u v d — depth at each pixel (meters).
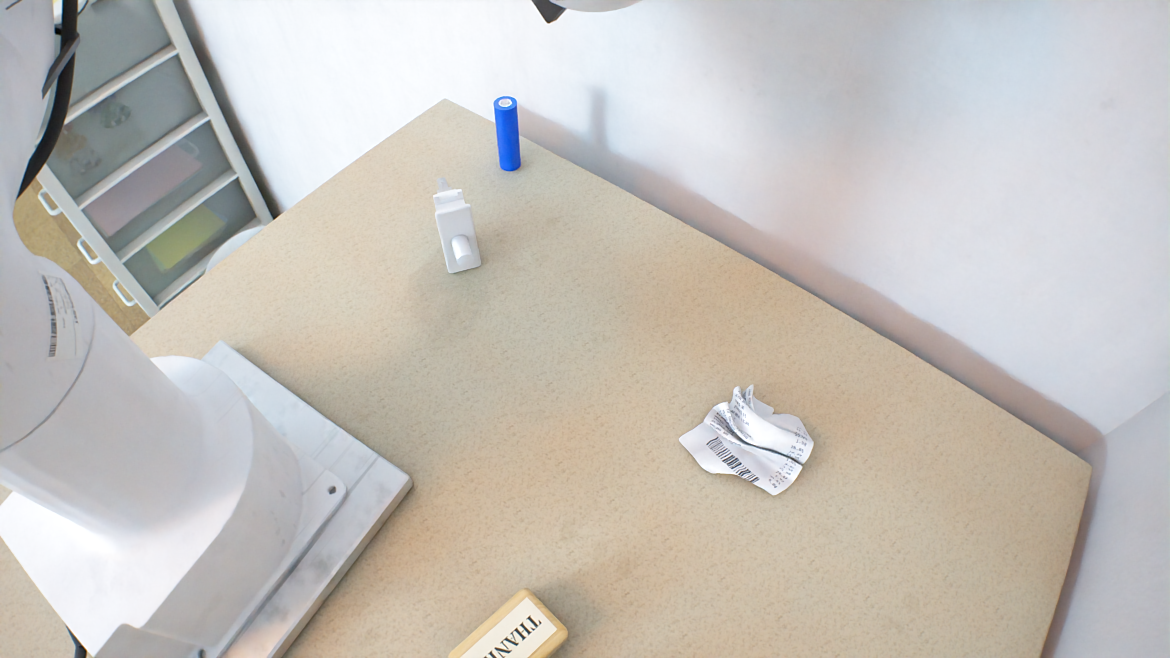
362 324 0.425
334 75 0.796
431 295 0.440
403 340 0.418
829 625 0.311
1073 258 0.336
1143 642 0.235
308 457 0.347
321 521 0.325
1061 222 0.328
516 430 0.381
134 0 1.150
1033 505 0.345
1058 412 0.413
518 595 0.297
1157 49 0.234
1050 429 0.428
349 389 0.396
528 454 0.372
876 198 0.412
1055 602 0.309
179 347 0.412
